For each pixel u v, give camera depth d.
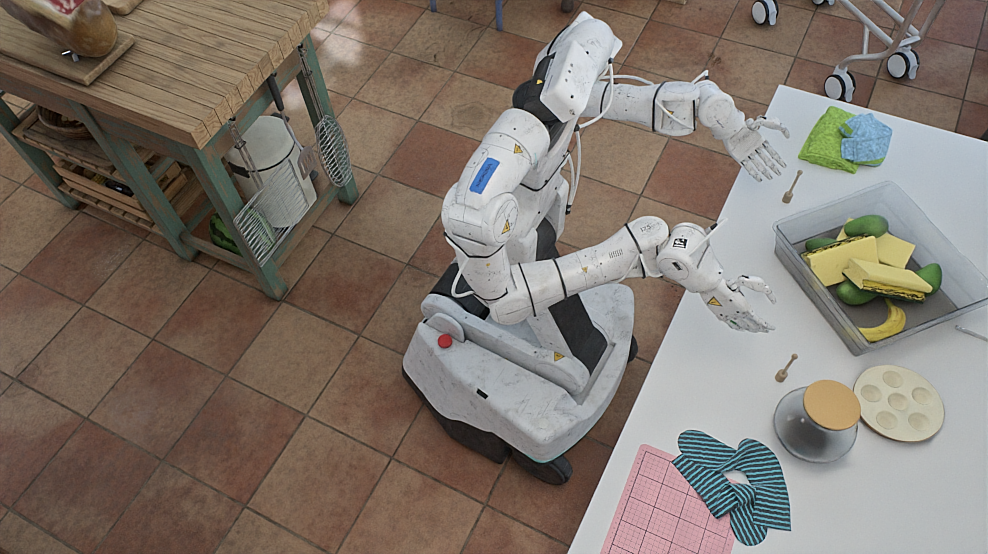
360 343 2.480
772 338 1.603
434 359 2.049
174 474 2.269
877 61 3.058
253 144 2.475
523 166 1.230
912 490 1.413
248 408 2.375
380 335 2.492
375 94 3.134
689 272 1.377
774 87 3.014
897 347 1.575
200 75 1.909
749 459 1.458
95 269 2.716
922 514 1.388
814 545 1.369
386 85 3.161
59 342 2.554
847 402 1.350
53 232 2.823
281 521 2.171
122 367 2.485
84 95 1.915
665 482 1.444
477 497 2.174
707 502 1.411
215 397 2.403
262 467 2.264
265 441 2.310
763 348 1.592
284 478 2.241
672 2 3.343
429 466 2.234
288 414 2.355
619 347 2.055
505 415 1.915
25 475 2.298
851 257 1.607
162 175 2.587
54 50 1.949
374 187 2.852
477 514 2.147
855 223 1.648
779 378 1.537
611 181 2.797
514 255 1.568
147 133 2.009
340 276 2.634
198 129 1.816
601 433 2.258
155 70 1.929
